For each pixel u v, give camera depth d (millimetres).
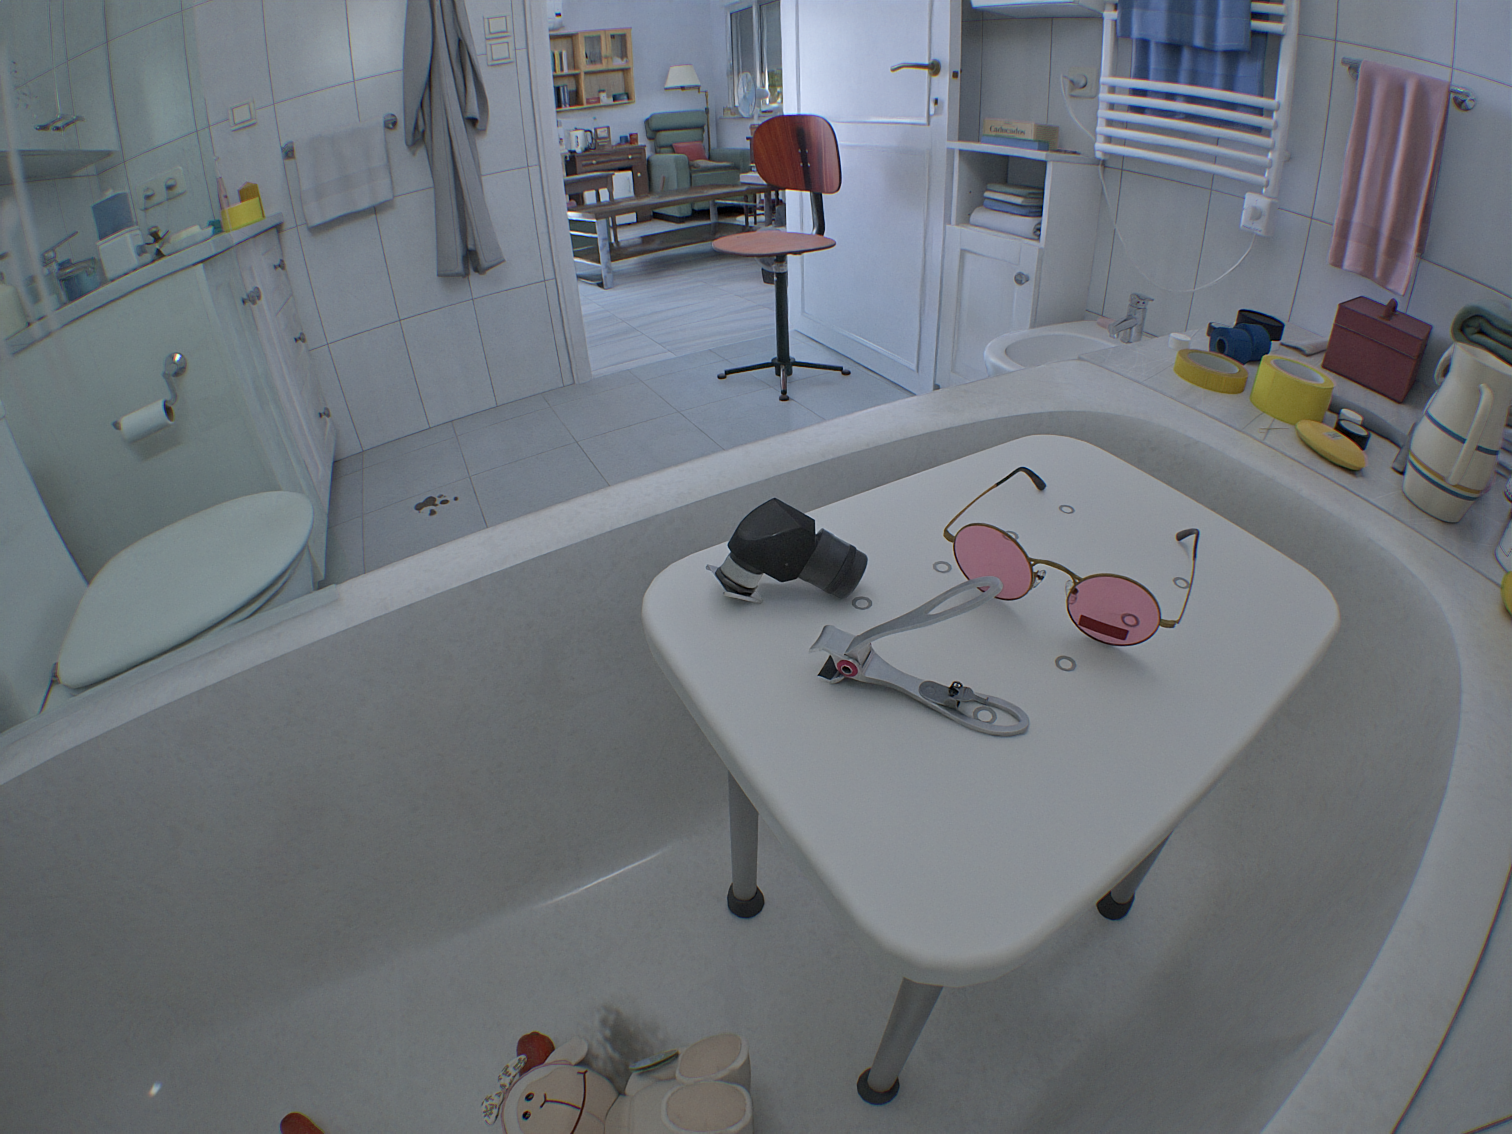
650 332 2711
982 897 236
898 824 265
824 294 2356
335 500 1698
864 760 292
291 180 1373
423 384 1964
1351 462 603
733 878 630
